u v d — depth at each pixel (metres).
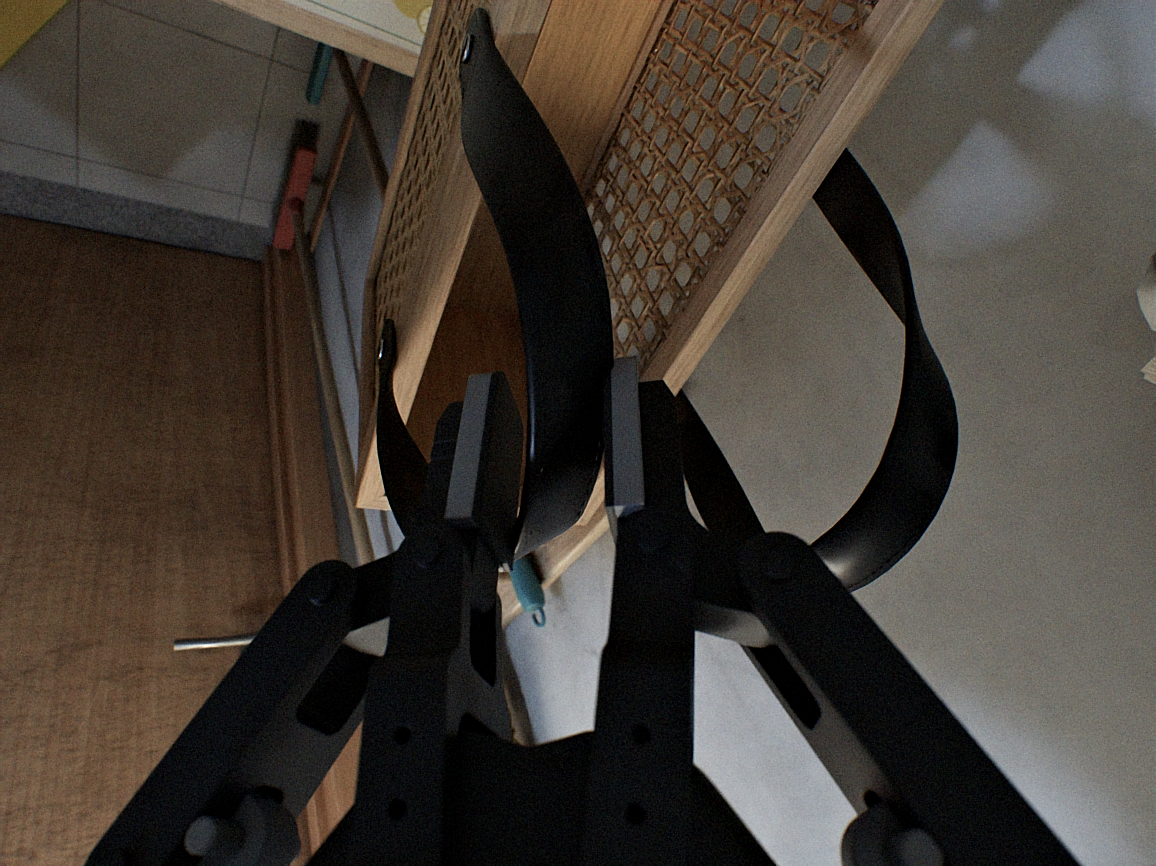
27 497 0.906
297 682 0.092
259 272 1.491
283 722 0.092
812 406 0.350
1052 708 0.243
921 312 0.301
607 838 0.067
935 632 0.285
